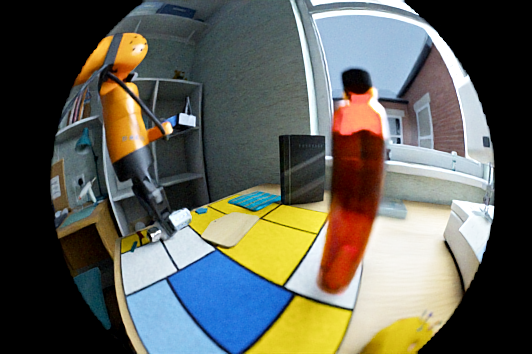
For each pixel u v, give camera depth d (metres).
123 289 0.059
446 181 0.194
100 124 0.322
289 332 0.067
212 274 0.135
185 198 1.073
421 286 0.057
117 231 0.427
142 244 0.159
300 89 0.442
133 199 0.667
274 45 0.429
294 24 0.336
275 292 0.115
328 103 0.485
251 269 0.149
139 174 0.128
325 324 0.070
